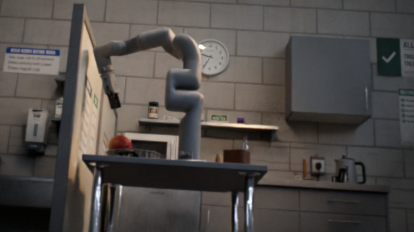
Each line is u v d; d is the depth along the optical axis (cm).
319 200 463.4
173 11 570.1
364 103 512.8
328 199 463.5
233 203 365.7
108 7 571.9
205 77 551.8
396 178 524.7
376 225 457.8
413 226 513.1
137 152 338.6
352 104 512.7
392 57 555.0
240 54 557.5
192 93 321.8
